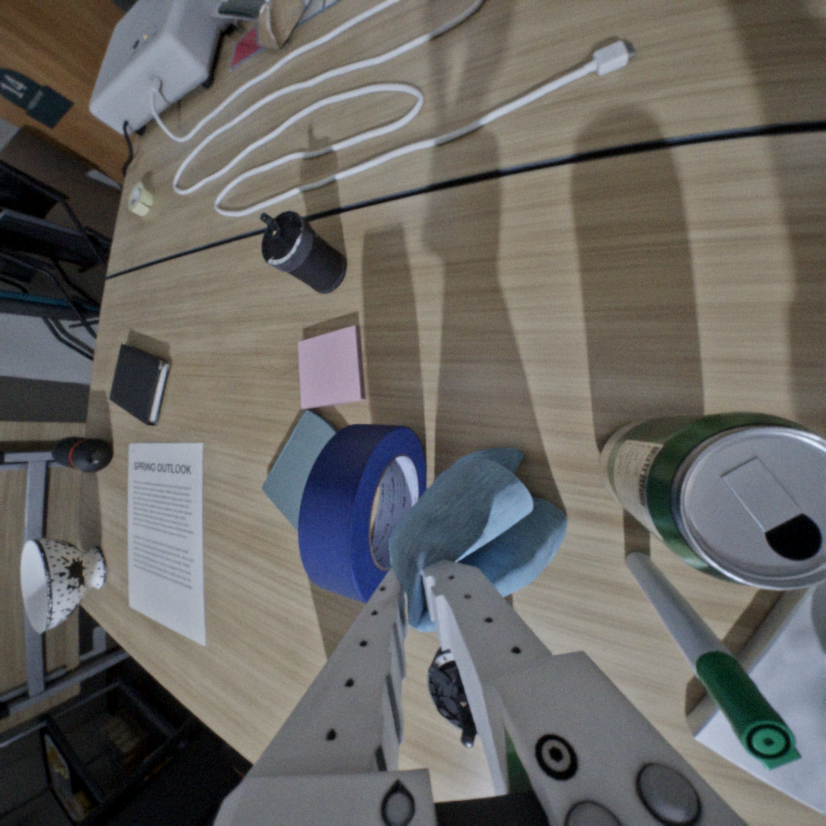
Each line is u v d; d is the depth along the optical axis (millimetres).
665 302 202
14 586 1173
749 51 183
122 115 508
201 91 483
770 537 119
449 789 237
